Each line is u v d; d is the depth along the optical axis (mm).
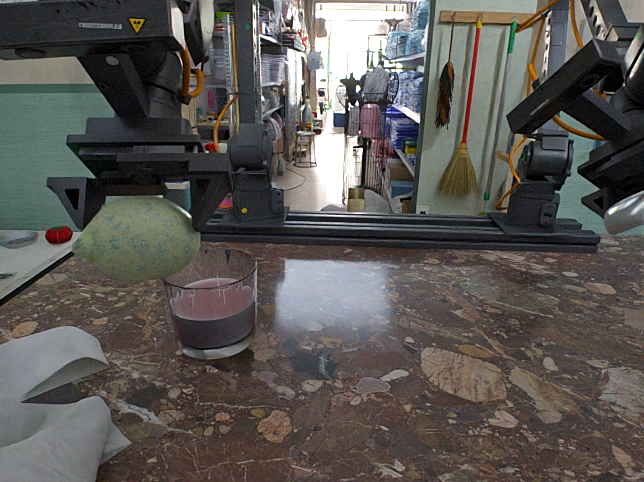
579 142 1133
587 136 502
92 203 350
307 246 892
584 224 1224
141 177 352
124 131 333
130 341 571
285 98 5645
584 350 566
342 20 12710
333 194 4411
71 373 506
